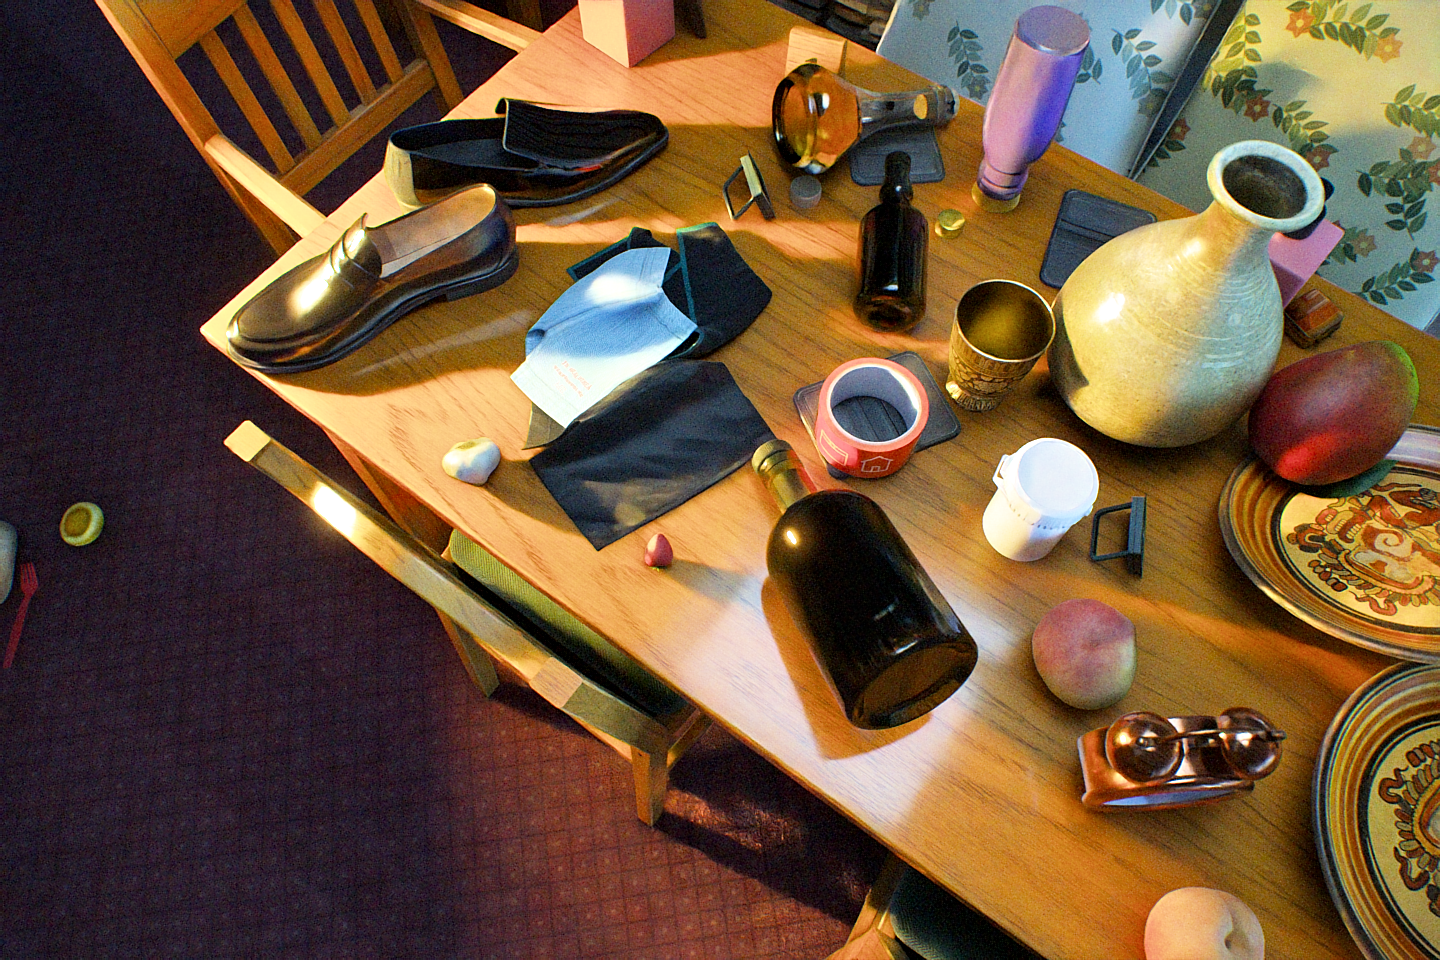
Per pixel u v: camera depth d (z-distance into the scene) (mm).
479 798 1455
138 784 1462
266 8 2242
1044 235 985
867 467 840
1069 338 799
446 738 1494
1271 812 735
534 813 1445
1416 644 676
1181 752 621
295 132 2061
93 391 1775
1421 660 658
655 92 1077
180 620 1580
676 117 1060
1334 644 794
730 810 1447
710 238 975
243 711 1513
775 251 977
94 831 1431
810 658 793
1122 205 995
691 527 844
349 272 873
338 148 1347
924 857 724
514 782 1465
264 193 1141
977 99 1363
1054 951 694
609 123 986
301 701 1520
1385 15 1091
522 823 1439
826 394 838
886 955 816
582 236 987
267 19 2225
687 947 1364
